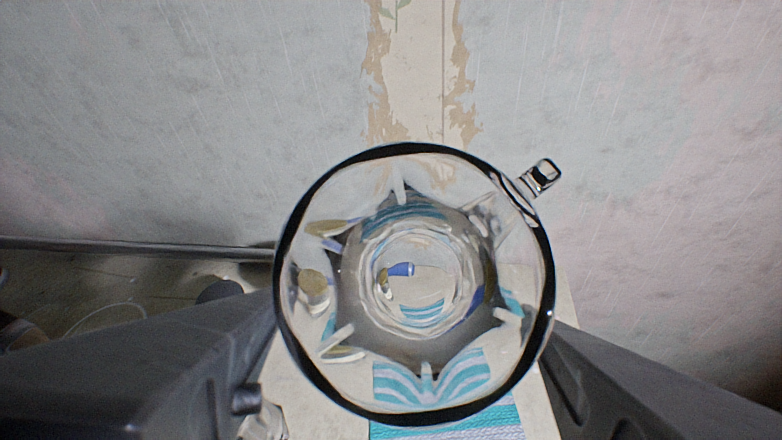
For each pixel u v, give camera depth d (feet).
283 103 1.377
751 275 1.619
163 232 2.074
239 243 2.036
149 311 1.645
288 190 1.692
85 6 1.235
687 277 1.688
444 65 1.189
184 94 1.416
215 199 1.812
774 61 1.040
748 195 1.347
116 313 1.654
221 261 1.797
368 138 1.428
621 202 1.455
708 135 1.216
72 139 1.676
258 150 1.554
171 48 1.292
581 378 0.229
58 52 1.373
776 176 1.279
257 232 1.943
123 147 1.662
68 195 1.971
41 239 1.984
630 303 1.880
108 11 1.235
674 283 1.729
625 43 1.066
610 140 1.281
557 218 1.562
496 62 1.157
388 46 1.174
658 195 1.406
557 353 0.268
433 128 1.354
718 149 1.244
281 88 1.335
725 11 0.977
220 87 1.371
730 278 1.651
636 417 0.179
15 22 1.315
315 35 1.185
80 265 1.920
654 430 0.166
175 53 1.303
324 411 1.247
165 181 1.777
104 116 1.553
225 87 1.368
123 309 1.668
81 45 1.338
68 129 1.637
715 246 1.537
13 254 2.041
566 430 0.240
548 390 0.270
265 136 1.497
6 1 1.265
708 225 1.468
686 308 1.840
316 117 1.398
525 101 1.230
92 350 0.172
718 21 0.995
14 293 1.811
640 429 0.175
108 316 1.646
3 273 1.882
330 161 1.536
